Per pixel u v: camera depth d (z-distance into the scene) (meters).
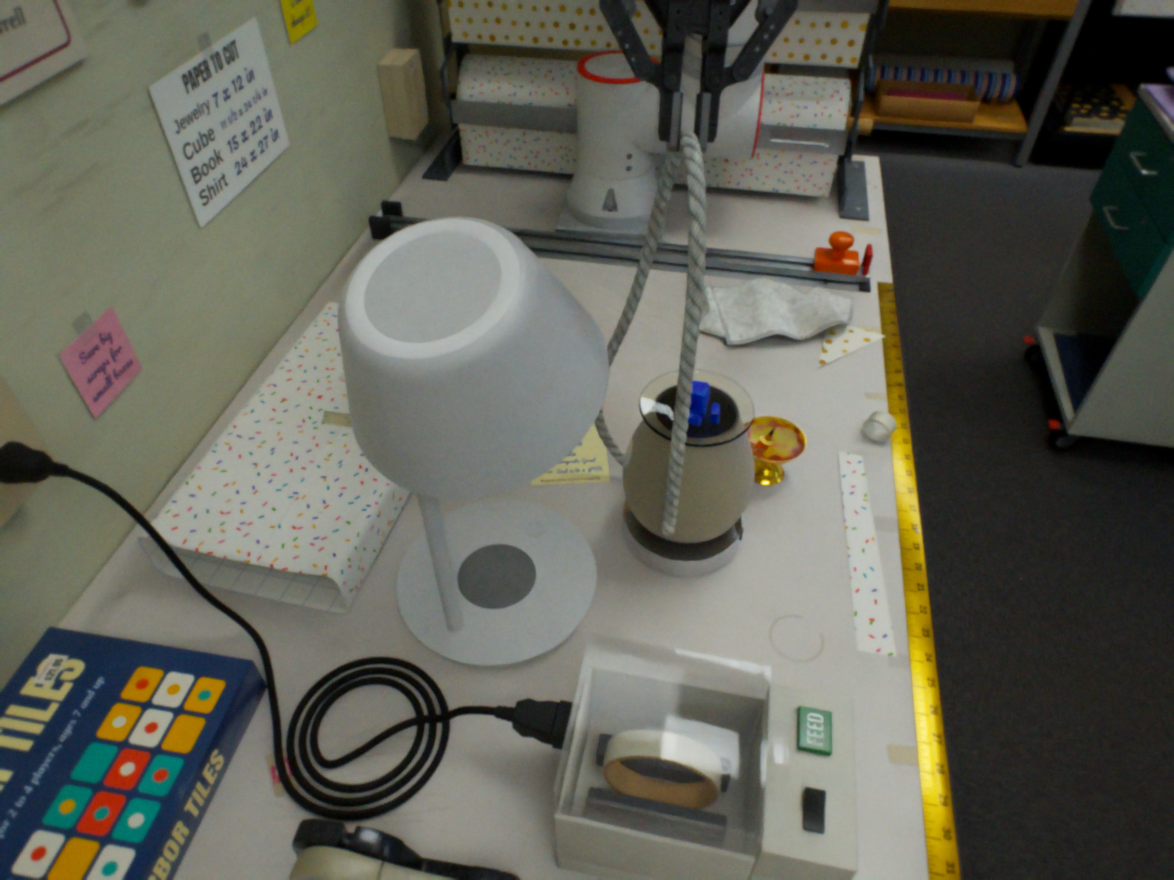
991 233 2.968
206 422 0.939
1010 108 3.368
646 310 1.099
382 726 0.679
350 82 1.157
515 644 0.715
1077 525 1.987
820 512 0.840
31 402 0.693
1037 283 2.734
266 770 0.654
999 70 3.445
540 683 0.706
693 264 0.528
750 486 0.737
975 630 1.780
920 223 3.025
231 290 0.950
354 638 0.740
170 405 0.872
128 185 0.767
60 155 0.686
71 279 0.716
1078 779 1.545
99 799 0.594
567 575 0.766
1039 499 2.048
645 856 0.540
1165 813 1.499
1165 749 1.585
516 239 0.528
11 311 0.660
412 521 0.838
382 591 0.776
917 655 0.719
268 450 0.832
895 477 0.873
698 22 0.523
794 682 0.703
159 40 0.779
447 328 0.495
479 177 1.381
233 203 0.930
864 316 1.083
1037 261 2.830
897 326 1.065
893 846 0.607
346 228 1.208
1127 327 1.852
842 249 1.102
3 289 0.650
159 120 0.795
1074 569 1.893
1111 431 2.048
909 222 3.031
